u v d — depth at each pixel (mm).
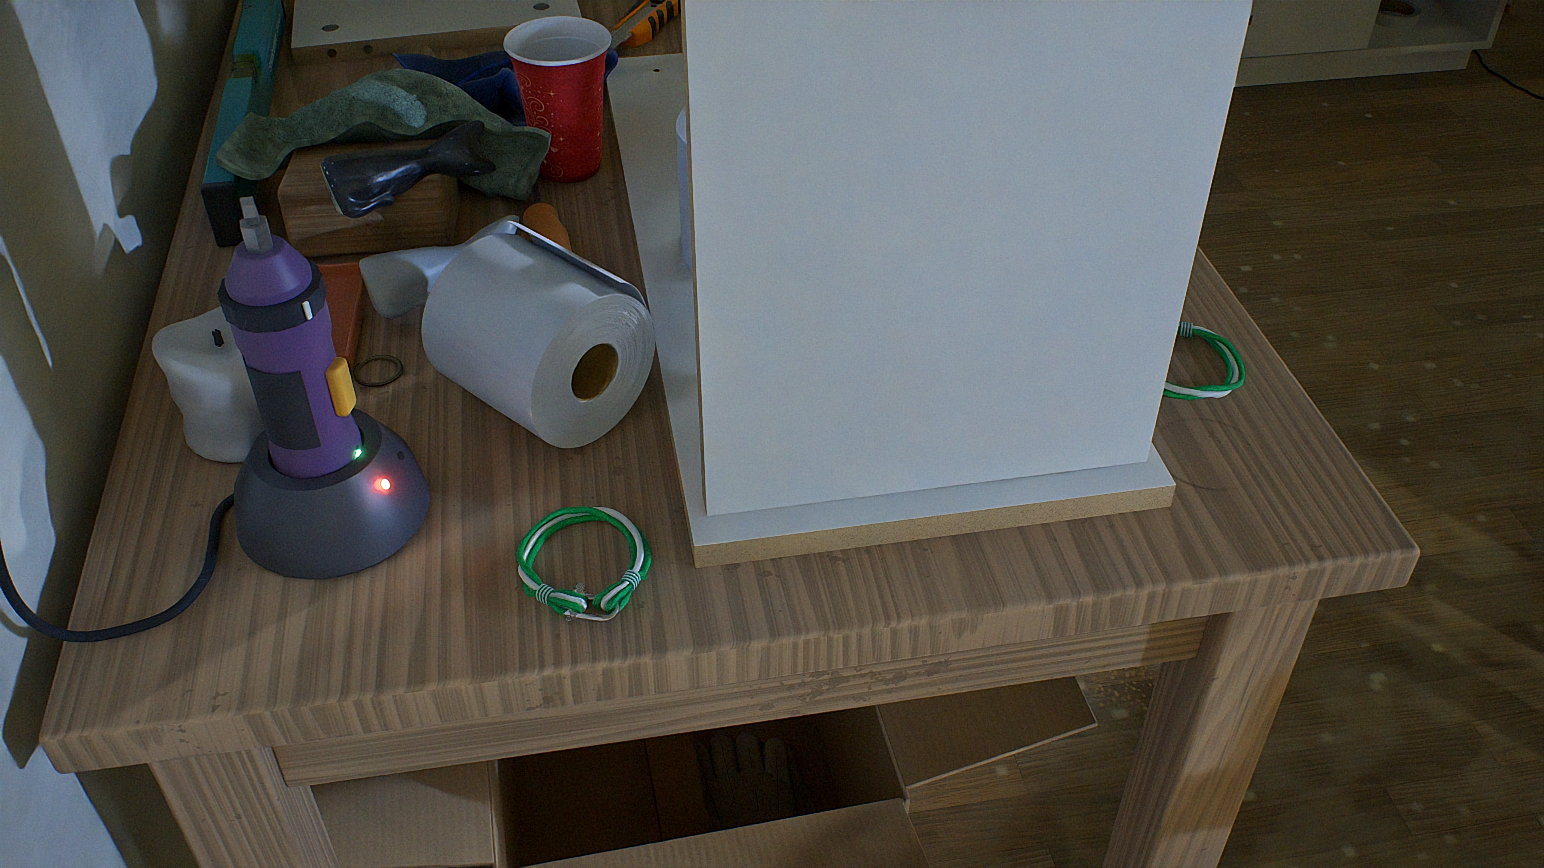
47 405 804
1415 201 2510
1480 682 1672
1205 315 955
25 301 788
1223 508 810
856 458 770
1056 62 632
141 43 1077
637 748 1590
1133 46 633
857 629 741
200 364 796
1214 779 958
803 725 1615
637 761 1577
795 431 749
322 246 991
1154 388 776
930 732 1239
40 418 791
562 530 796
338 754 805
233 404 811
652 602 754
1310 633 1732
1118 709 1643
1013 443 784
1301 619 856
